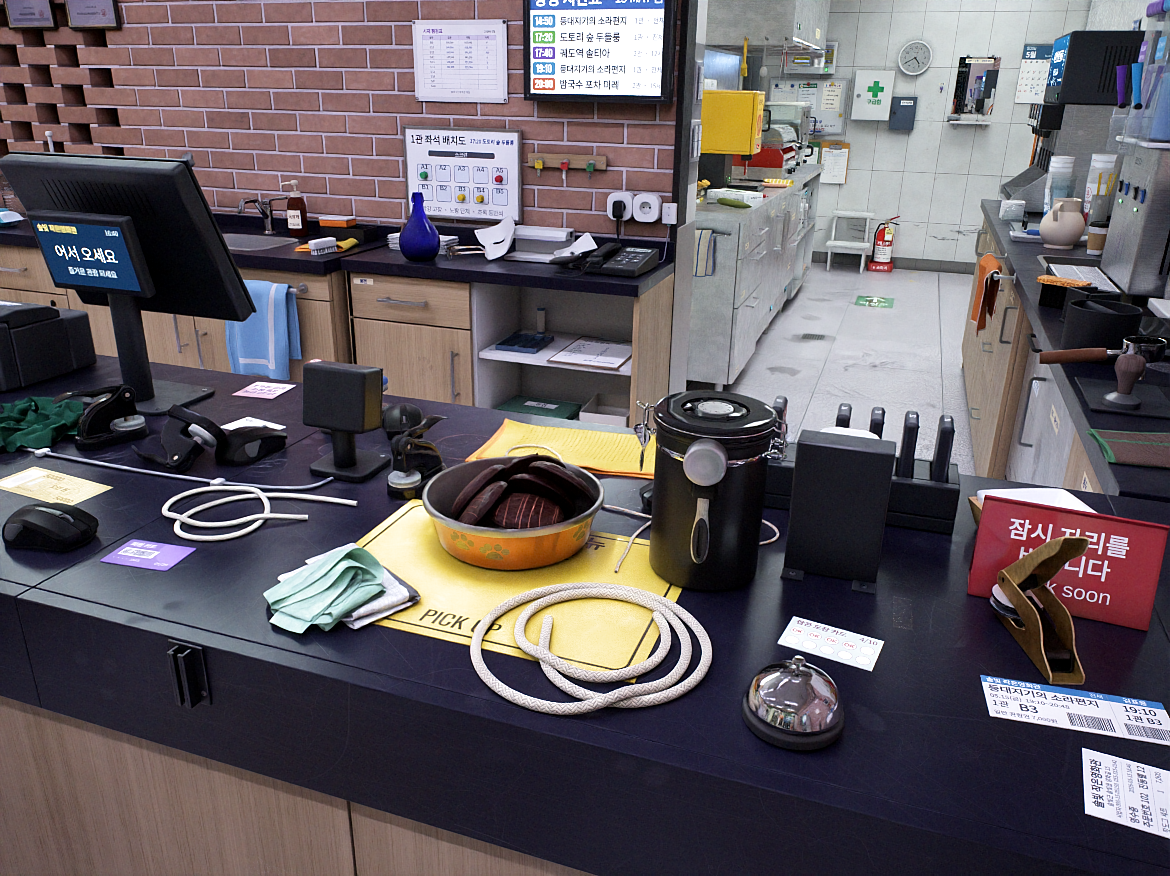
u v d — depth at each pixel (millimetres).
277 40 3028
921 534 1100
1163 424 1486
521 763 771
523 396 3021
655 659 834
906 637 891
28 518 1022
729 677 825
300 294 2810
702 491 907
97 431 1311
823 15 6120
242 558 1016
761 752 732
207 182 3313
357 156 3077
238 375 1648
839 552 984
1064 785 703
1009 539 949
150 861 1047
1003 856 645
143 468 1246
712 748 736
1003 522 950
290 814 931
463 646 864
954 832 656
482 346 2793
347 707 820
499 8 2745
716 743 741
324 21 2949
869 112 7307
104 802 1038
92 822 1060
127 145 3381
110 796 1030
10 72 3446
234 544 1046
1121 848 644
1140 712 786
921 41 7091
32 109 3470
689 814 728
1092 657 864
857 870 691
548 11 2638
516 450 1320
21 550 1024
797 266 6517
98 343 3167
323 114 3065
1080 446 1645
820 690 739
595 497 1069
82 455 1286
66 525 1024
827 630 898
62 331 1611
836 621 916
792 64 7402
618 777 740
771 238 4846
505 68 2795
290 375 2930
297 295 2815
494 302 2831
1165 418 1507
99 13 3211
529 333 2927
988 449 3041
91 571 983
